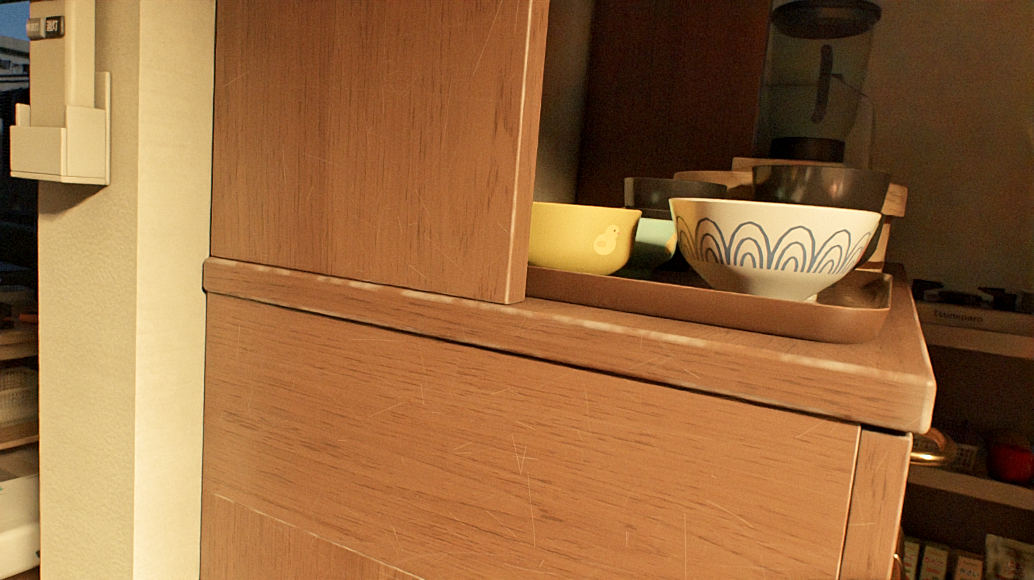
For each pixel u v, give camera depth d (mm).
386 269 419
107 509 495
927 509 1737
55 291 507
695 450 334
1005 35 1591
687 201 385
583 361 355
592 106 1024
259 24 456
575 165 1043
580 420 363
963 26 1628
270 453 481
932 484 1403
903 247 1721
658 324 359
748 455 322
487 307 381
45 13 445
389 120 410
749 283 380
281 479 477
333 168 434
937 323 1419
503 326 376
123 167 457
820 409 301
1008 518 1655
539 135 929
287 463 473
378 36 409
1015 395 1631
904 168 1707
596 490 362
